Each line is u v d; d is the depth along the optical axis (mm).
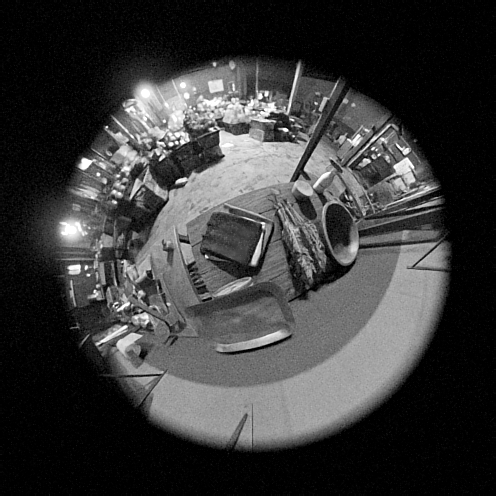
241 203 406
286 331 183
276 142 1287
